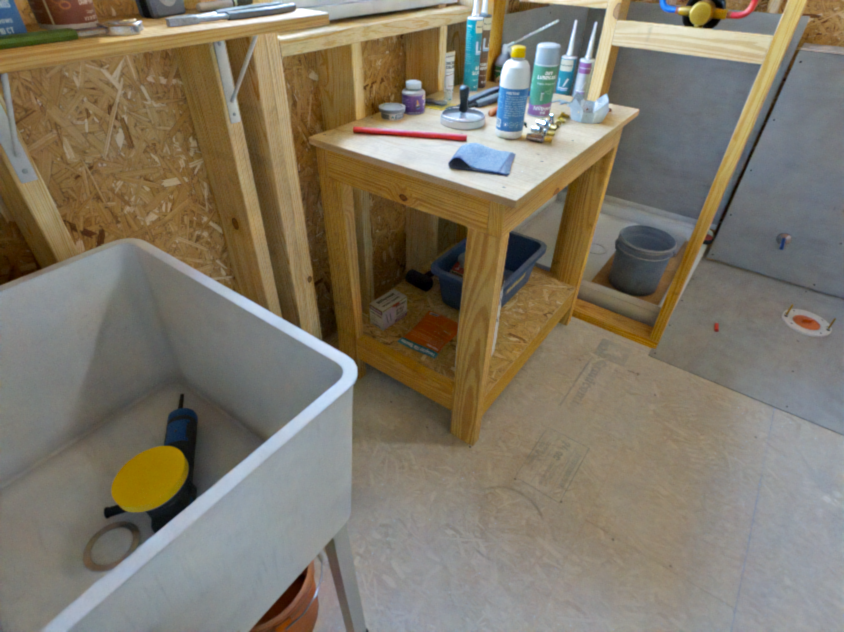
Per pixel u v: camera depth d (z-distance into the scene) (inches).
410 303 70.24
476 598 46.48
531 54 79.77
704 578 48.36
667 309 70.52
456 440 60.91
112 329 34.93
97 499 31.80
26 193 31.59
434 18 57.70
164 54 40.24
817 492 56.18
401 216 77.75
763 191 85.12
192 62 39.89
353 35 48.69
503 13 66.63
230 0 35.46
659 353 74.09
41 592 27.32
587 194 66.07
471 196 41.53
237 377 33.13
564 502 54.54
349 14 49.92
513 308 69.80
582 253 70.96
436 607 45.79
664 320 71.65
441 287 68.19
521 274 66.07
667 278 87.75
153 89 40.57
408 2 56.14
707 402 66.76
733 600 46.81
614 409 65.43
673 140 93.88
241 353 30.96
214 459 34.37
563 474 57.38
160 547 17.09
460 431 60.12
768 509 54.32
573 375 70.33
